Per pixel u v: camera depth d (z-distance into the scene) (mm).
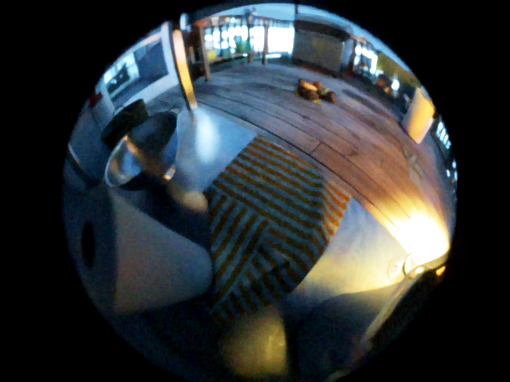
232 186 328
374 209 518
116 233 55
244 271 243
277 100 873
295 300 226
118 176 261
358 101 1027
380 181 585
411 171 634
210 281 217
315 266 255
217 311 197
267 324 203
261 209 304
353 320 92
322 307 198
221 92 958
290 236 279
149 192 327
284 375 125
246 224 275
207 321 202
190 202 315
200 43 704
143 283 68
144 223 97
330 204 303
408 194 553
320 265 255
